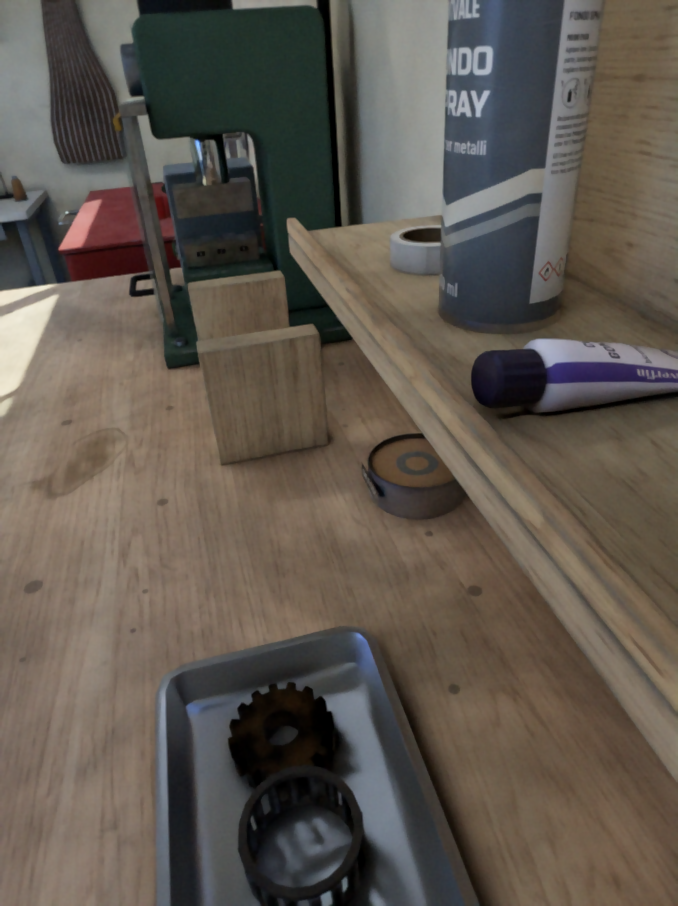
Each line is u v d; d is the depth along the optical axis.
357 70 0.776
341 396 0.721
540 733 0.355
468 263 0.299
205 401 0.731
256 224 1.050
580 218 0.359
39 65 2.827
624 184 0.318
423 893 0.289
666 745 0.136
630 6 0.290
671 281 0.299
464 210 0.288
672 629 0.136
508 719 0.364
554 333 0.307
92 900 0.295
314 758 0.335
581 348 0.230
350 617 0.438
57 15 2.698
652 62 0.284
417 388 0.260
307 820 0.321
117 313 1.016
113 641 0.432
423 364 0.258
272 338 0.561
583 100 0.260
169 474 0.605
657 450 0.215
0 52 2.764
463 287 0.307
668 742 0.135
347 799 0.294
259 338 0.562
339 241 0.483
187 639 0.429
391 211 0.751
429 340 0.308
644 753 0.341
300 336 0.561
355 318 0.344
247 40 0.712
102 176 3.140
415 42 0.589
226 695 0.384
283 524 0.530
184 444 0.651
